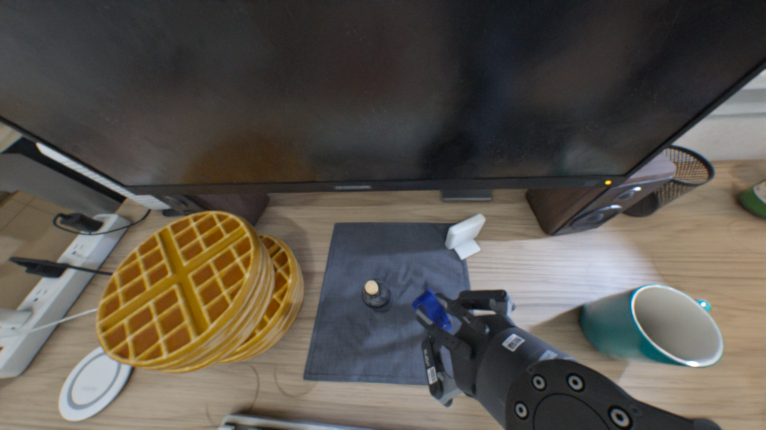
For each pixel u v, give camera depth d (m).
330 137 0.182
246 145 0.192
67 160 0.357
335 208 0.468
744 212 0.396
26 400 0.334
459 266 0.385
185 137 0.187
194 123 0.175
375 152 0.194
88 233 0.443
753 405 0.272
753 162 0.447
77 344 0.369
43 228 0.513
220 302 0.239
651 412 0.083
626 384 0.291
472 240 0.403
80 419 0.310
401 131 0.174
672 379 0.290
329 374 0.320
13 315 0.349
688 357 0.243
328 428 0.278
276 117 0.167
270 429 0.281
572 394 0.100
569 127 0.166
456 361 0.222
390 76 0.139
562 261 0.377
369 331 0.345
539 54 0.126
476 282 0.370
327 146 0.190
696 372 0.292
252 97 0.154
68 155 0.210
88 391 0.326
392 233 0.427
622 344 0.265
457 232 0.347
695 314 0.251
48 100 0.162
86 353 0.361
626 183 0.271
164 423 0.307
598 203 0.305
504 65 0.131
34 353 0.362
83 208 0.763
